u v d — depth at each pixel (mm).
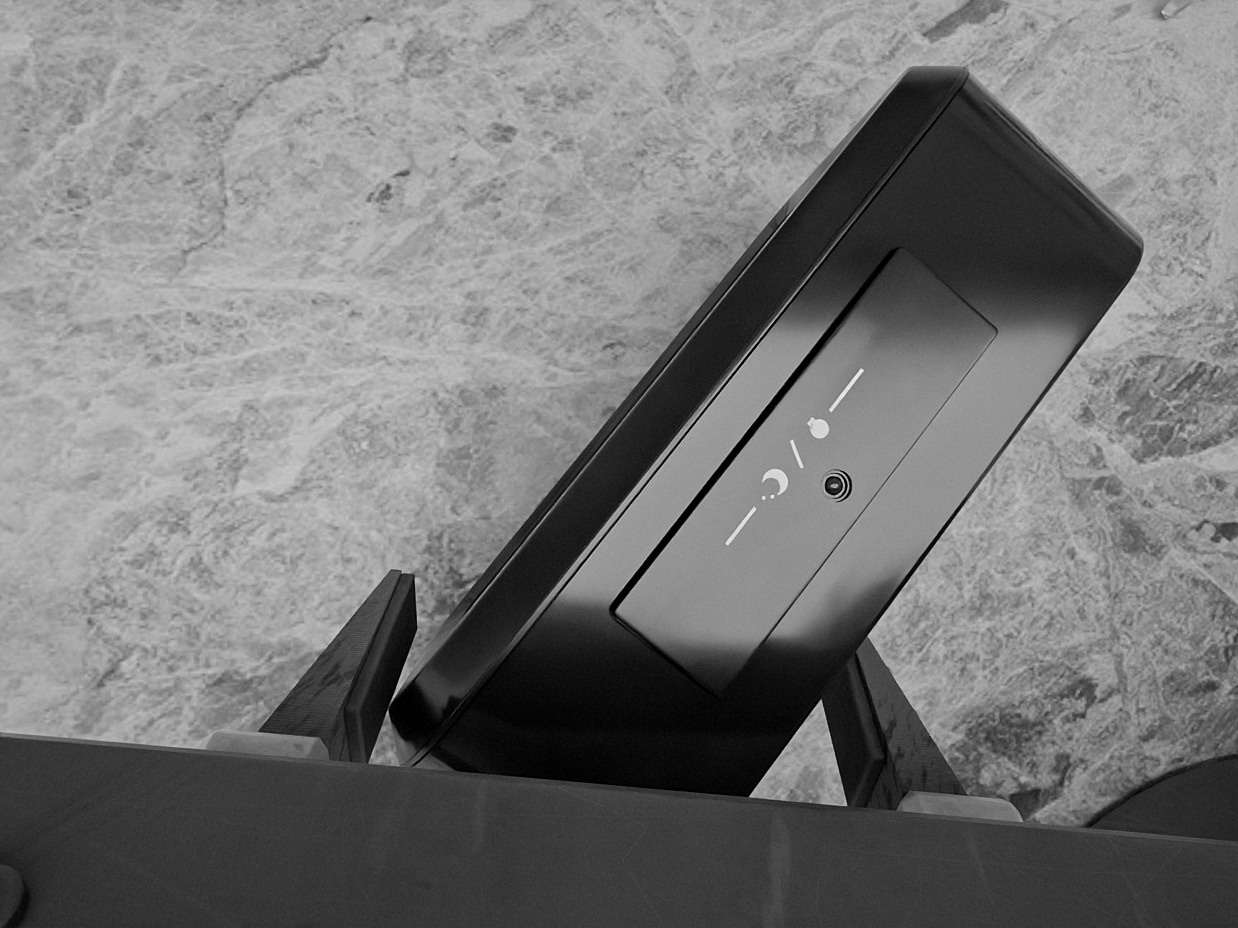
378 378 168
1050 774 184
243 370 164
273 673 163
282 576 164
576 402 173
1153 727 188
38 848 53
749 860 58
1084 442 188
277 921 51
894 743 97
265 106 167
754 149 180
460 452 169
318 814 58
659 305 176
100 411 160
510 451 171
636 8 178
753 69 181
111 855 53
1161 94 194
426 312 170
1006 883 58
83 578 159
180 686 161
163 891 52
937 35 187
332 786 60
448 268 170
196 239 164
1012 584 185
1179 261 193
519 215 173
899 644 181
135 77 164
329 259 167
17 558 158
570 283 174
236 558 163
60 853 53
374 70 170
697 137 179
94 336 161
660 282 176
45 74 161
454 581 168
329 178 168
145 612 160
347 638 103
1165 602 189
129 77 163
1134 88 193
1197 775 182
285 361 165
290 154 167
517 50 174
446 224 171
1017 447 186
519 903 53
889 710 102
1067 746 185
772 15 182
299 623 164
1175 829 168
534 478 171
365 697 96
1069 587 186
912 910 56
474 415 170
